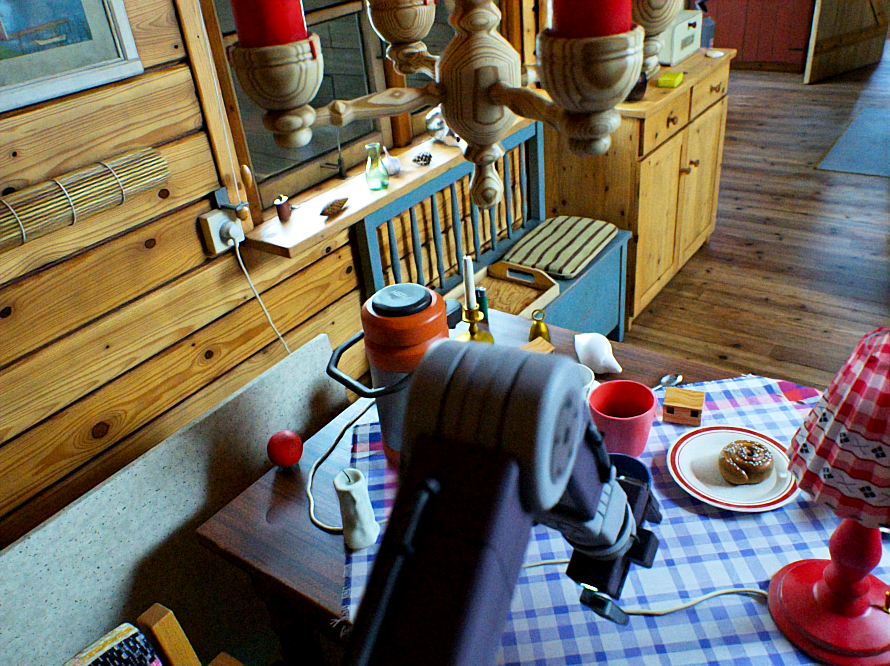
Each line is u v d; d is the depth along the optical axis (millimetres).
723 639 927
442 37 3736
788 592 947
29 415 1439
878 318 2834
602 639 943
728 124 4950
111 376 1562
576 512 619
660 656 915
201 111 1582
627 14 590
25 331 1393
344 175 1997
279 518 1181
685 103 2760
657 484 1164
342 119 768
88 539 1150
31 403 1437
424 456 404
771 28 5767
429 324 1116
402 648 361
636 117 2474
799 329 2822
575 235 2542
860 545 850
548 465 401
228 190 1672
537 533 1102
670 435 1258
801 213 3683
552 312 2324
